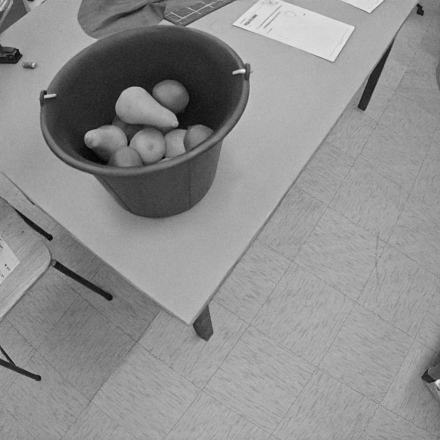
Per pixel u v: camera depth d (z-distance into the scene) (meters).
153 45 0.603
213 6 0.977
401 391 1.234
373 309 1.376
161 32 0.587
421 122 1.785
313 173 1.629
